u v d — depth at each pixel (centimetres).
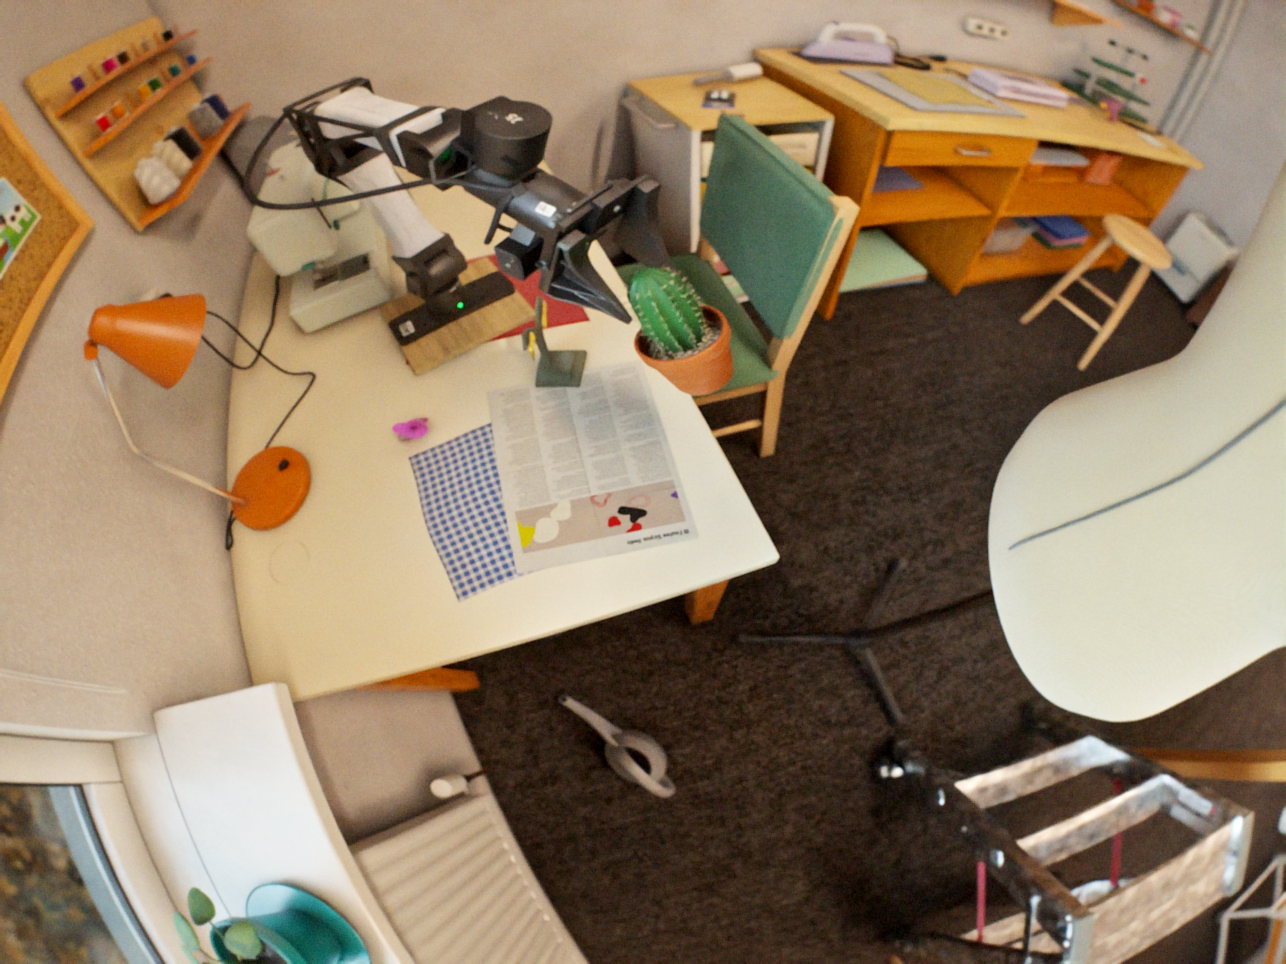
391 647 61.7
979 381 159.9
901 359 163.7
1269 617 18.0
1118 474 30.6
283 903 31.0
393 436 73.3
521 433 72.2
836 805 114.8
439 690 112.8
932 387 159.2
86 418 42.3
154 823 33.8
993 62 113.8
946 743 118.8
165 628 47.8
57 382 37.2
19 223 24.8
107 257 45.8
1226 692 111.3
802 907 103.4
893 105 90.3
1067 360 163.3
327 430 74.5
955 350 165.0
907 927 97.3
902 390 159.0
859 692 126.0
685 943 100.5
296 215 59.0
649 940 101.2
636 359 76.2
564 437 71.6
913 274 175.1
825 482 148.2
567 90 111.3
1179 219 170.6
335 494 70.2
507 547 66.2
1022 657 41.6
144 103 37.9
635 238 45.6
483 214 92.9
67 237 35.0
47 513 33.6
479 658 133.4
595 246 86.5
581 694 129.2
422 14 72.5
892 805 113.4
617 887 108.3
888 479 147.7
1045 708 110.6
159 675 43.3
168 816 34.4
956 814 82.0
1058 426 39.6
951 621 131.4
